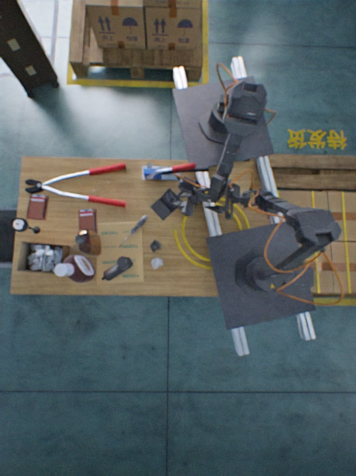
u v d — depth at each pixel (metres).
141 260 1.049
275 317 0.989
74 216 1.064
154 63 1.816
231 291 0.997
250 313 0.988
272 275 0.828
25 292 1.022
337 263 1.448
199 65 1.823
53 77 1.830
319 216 0.616
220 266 1.008
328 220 0.611
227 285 0.999
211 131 1.067
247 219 1.081
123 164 1.069
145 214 1.073
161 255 1.053
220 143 1.071
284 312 0.992
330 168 1.754
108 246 1.052
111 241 1.055
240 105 0.685
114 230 1.061
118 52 1.820
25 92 1.887
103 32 1.702
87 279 0.941
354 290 1.433
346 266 1.447
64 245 0.986
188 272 1.048
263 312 0.990
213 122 1.034
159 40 1.755
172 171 0.962
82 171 1.089
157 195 1.084
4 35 1.443
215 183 0.838
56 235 1.053
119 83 1.945
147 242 1.059
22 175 1.080
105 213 1.069
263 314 0.989
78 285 1.030
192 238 1.065
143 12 1.576
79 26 1.837
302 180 1.736
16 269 1.032
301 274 0.939
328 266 1.445
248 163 1.112
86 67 1.908
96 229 1.056
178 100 1.090
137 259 1.049
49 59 1.763
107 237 1.057
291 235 1.030
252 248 1.011
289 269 0.790
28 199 1.068
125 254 1.050
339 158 1.762
